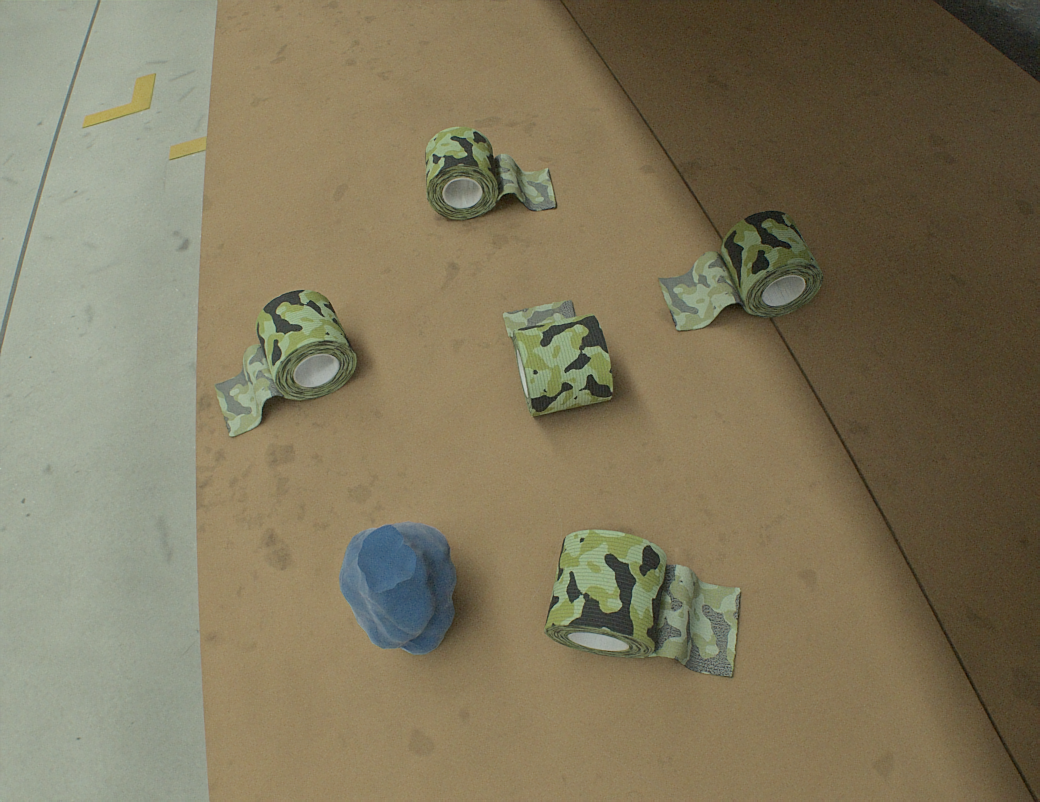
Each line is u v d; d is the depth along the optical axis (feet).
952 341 1.470
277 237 1.847
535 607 1.242
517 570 1.283
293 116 2.170
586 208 1.796
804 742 1.067
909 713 1.071
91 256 3.054
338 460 1.447
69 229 3.189
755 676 1.135
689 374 1.486
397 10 2.515
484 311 1.632
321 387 1.513
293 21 2.557
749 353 1.502
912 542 1.232
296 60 2.377
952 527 1.238
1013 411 1.359
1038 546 1.198
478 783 1.084
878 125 1.908
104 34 4.370
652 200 1.794
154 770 1.817
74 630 2.066
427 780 1.093
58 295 2.932
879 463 1.328
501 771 1.092
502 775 1.088
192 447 2.413
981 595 1.162
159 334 2.731
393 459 1.437
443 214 1.788
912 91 1.993
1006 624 1.129
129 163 3.439
